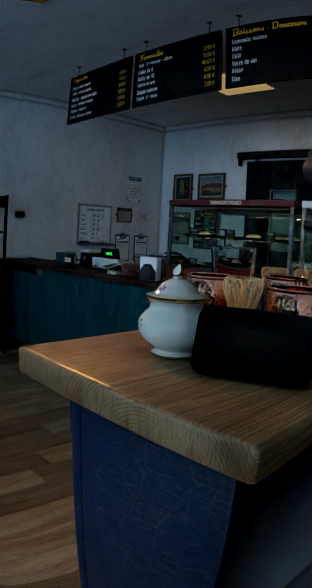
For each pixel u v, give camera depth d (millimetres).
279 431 383
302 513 893
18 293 4283
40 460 2265
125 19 2600
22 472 2109
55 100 4633
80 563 601
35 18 2496
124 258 5692
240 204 2531
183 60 2750
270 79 2310
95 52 3237
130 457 494
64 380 543
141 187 5753
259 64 2348
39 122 4586
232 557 743
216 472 406
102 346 658
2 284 4194
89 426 546
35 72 3684
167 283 614
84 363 567
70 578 1321
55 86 4143
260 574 673
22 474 2089
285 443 383
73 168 4990
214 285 735
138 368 560
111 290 3259
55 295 3784
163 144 5928
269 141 4793
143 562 491
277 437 374
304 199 4489
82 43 3036
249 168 4946
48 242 4893
